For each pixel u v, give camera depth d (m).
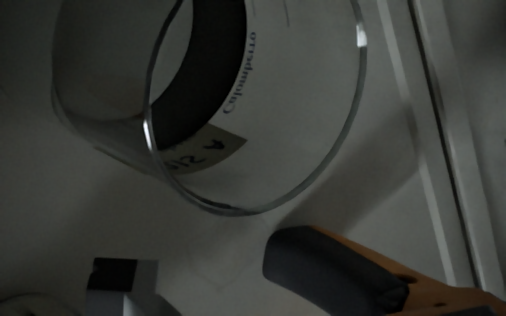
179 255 0.532
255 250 0.562
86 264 0.500
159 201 0.516
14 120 0.459
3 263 0.473
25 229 0.476
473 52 0.627
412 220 0.631
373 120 0.591
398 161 0.611
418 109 0.606
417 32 0.597
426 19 0.593
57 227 0.486
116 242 0.507
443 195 0.638
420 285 0.508
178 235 0.529
